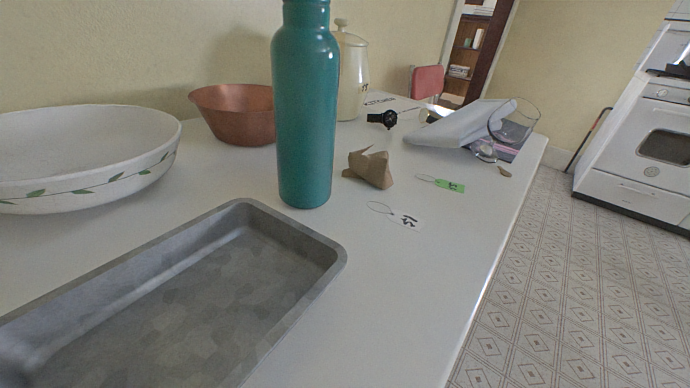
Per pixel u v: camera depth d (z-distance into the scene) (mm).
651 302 1335
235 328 215
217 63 601
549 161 2646
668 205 1779
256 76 688
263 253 283
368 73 633
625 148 1797
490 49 2433
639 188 1833
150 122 408
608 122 2101
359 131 624
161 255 241
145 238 285
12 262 245
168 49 520
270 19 655
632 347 1120
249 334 212
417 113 802
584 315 1228
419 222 358
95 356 188
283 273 264
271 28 667
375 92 974
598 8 2075
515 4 2217
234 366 192
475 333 1097
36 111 359
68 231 282
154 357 192
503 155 583
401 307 249
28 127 354
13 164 334
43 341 186
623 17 2017
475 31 3488
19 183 229
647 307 1306
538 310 1224
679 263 1613
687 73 1566
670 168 1707
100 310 210
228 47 606
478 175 497
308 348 210
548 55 2358
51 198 252
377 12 950
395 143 586
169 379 182
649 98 1676
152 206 329
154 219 311
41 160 355
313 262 273
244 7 597
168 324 212
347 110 645
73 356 187
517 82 2569
